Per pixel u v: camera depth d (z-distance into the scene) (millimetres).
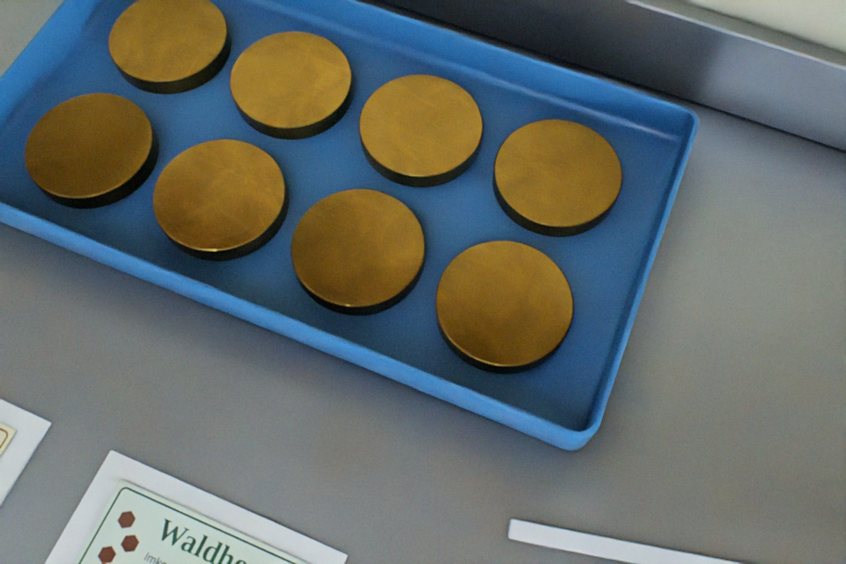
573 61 470
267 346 394
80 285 407
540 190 415
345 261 396
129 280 408
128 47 453
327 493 363
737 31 407
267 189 413
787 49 404
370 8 452
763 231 425
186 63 449
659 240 389
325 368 389
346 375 387
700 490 366
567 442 356
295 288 402
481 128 432
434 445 373
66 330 396
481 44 441
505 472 368
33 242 417
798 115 437
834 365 393
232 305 379
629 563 352
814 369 392
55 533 354
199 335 396
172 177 416
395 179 427
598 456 372
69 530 353
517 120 449
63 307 401
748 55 416
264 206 409
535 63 436
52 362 389
